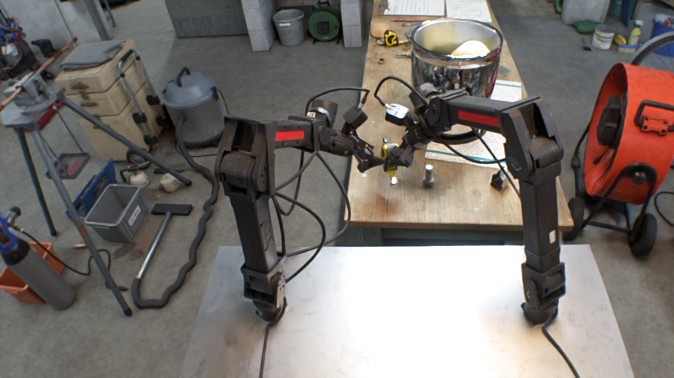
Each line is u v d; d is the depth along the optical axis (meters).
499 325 0.829
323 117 0.931
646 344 1.511
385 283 0.928
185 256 2.063
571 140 2.420
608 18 3.616
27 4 3.894
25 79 1.404
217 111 2.570
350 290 0.923
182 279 1.930
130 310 1.816
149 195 2.408
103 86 2.180
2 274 1.838
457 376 0.766
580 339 0.785
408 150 0.992
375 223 1.090
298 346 0.840
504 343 0.801
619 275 1.751
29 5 3.903
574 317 0.820
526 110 0.663
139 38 4.163
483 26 1.183
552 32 3.441
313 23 3.439
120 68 2.214
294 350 0.834
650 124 1.466
